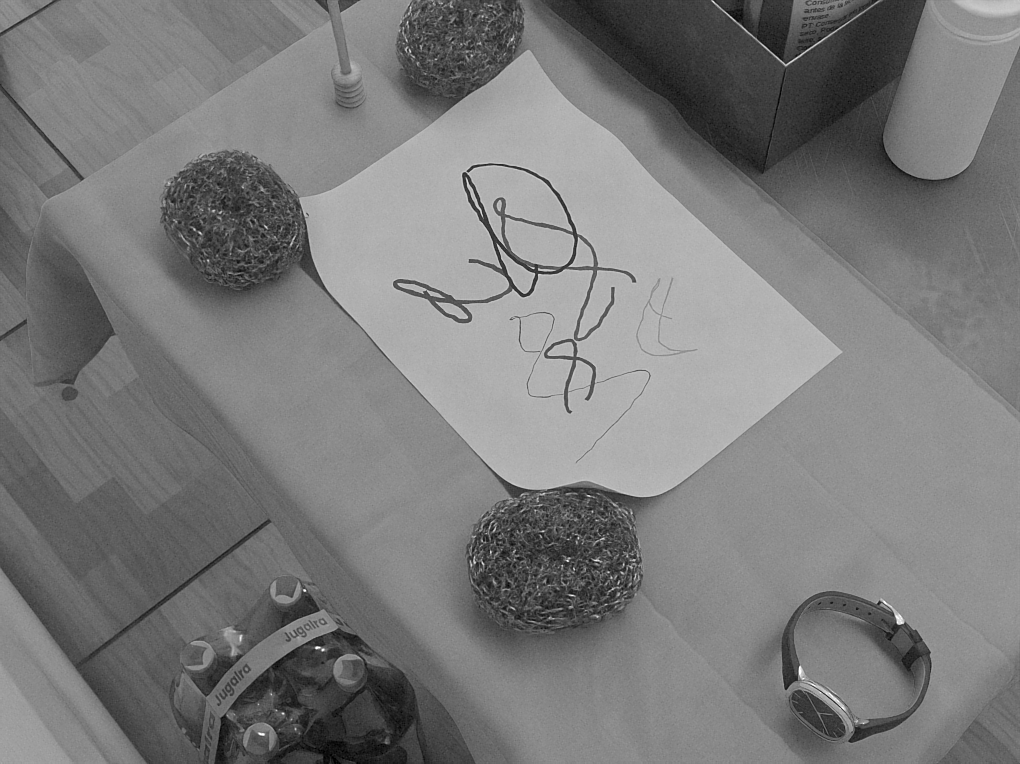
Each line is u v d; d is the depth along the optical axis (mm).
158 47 2254
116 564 1875
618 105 1000
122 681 1805
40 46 2259
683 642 830
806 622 831
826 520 862
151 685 1803
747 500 869
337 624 1494
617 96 1004
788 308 926
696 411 895
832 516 863
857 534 853
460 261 940
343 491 875
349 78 982
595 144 977
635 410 896
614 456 882
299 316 931
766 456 881
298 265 948
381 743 1539
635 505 868
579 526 835
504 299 933
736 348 913
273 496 900
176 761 1760
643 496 855
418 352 917
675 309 927
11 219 2116
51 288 1030
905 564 849
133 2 2296
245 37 2260
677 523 863
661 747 804
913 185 968
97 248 954
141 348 960
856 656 825
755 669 820
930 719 806
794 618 805
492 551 823
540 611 807
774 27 912
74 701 1322
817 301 928
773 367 907
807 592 835
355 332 921
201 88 2217
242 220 922
